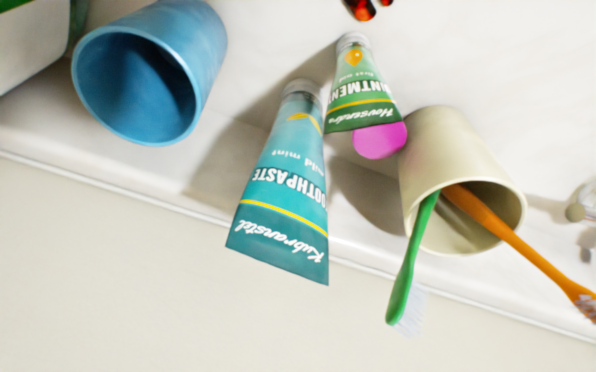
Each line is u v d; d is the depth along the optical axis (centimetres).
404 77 27.8
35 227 21.5
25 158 24.0
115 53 22.8
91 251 21.7
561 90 27.4
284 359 21.2
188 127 21.5
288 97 26.4
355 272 28.1
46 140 23.6
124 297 20.5
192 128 21.1
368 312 25.8
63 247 21.3
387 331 25.3
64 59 29.2
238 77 29.1
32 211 22.2
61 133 24.4
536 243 36.4
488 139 30.6
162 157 26.2
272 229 17.6
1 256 19.7
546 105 28.2
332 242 27.0
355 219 29.0
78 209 23.4
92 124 26.1
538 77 26.9
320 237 18.7
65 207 23.2
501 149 31.1
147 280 21.7
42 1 21.0
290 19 25.9
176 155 26.9
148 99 24.9
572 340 31.5
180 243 24.3
